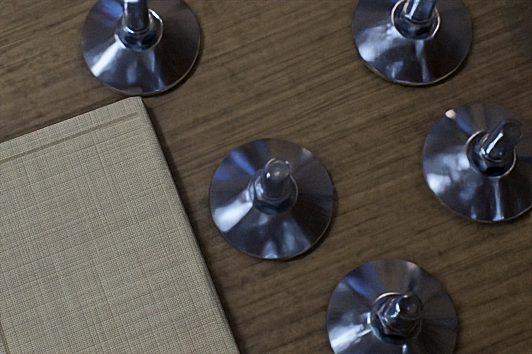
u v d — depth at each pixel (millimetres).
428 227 414
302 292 406
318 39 439
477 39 438
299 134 426
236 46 438
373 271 402
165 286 396
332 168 422
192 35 433
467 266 409
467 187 409
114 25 428
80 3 445
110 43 427
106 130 415
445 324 395
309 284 407
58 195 407
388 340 388
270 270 409
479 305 404
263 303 405
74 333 390
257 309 405
